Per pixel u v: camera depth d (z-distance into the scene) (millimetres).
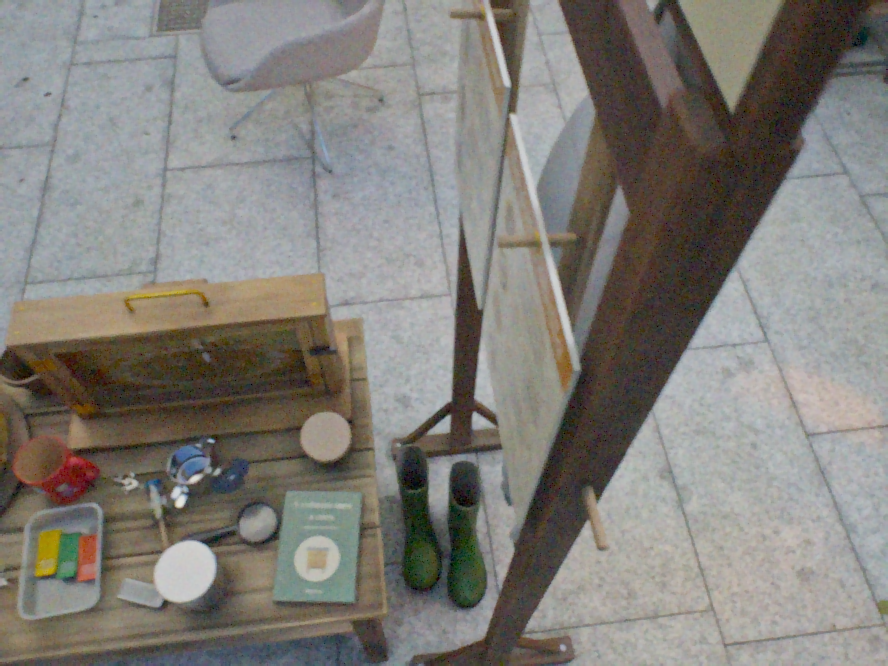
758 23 327
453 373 1908
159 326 1291
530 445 810
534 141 3027
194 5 3502
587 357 606
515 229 778
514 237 680
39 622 1352
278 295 1325
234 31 2674
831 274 2675
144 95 3173
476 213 1060
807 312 2590
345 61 2590
